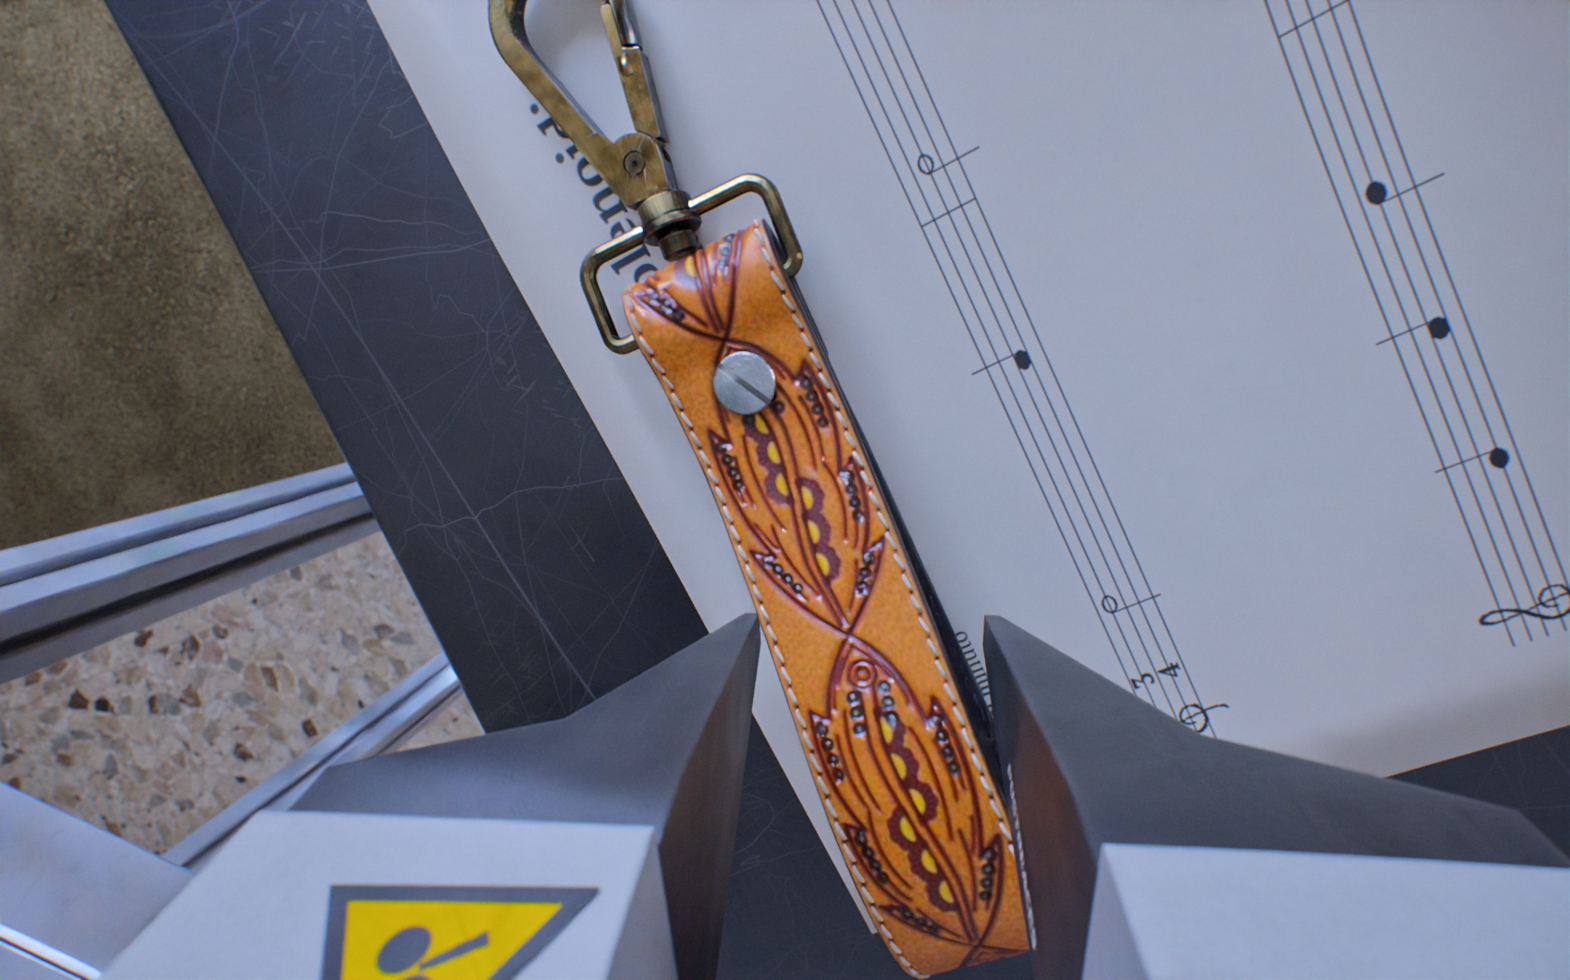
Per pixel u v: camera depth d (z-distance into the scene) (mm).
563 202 122
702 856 82
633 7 112
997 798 103
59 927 218
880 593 110
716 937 89
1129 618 126
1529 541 114
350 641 1069
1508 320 108
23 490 1080
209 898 60
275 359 980
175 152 942
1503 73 103
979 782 103
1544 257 106
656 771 75
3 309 1021
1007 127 112
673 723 85
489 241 129
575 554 139
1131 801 68
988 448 124
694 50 115
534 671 145
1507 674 119
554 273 125
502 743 81
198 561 390
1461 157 105
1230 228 111
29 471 1069
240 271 962
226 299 973
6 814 240
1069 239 115
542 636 143
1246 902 56
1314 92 106
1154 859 59
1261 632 123
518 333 131
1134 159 111
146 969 55
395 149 128
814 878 146
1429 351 111
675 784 72
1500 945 52
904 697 107
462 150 123
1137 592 125
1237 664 125
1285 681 124
